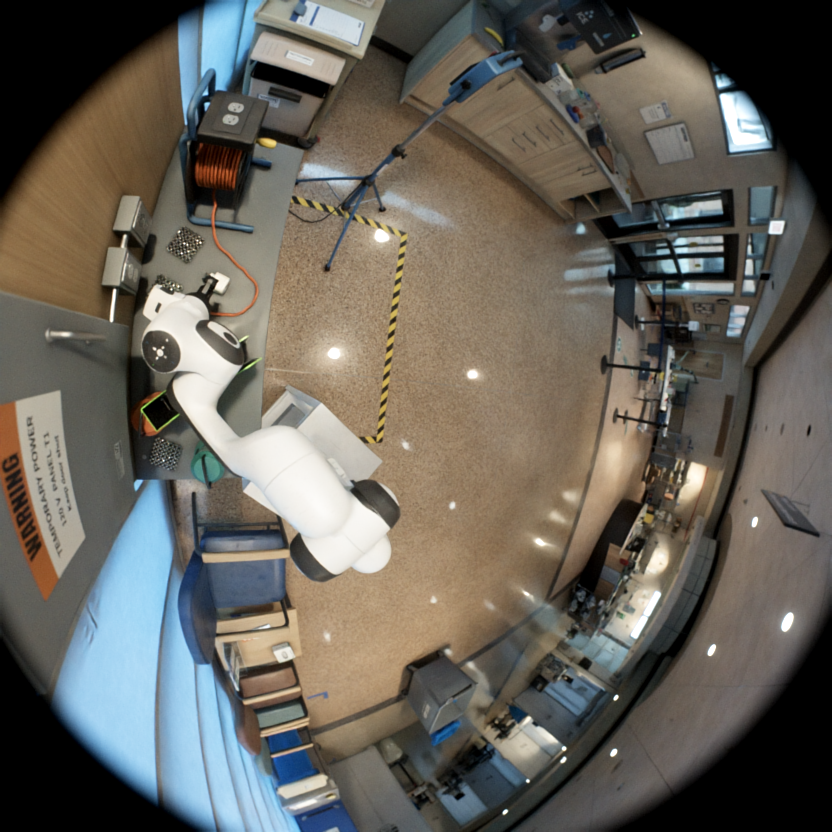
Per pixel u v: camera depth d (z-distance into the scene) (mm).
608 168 1817
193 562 938
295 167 732
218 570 1172
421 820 1881
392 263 1867
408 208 1828
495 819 3414
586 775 2934
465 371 2443
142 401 544
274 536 1330
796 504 1616
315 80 748
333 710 2459
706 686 1693
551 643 7223
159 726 415
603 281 3821
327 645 2211
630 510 6519
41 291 201
